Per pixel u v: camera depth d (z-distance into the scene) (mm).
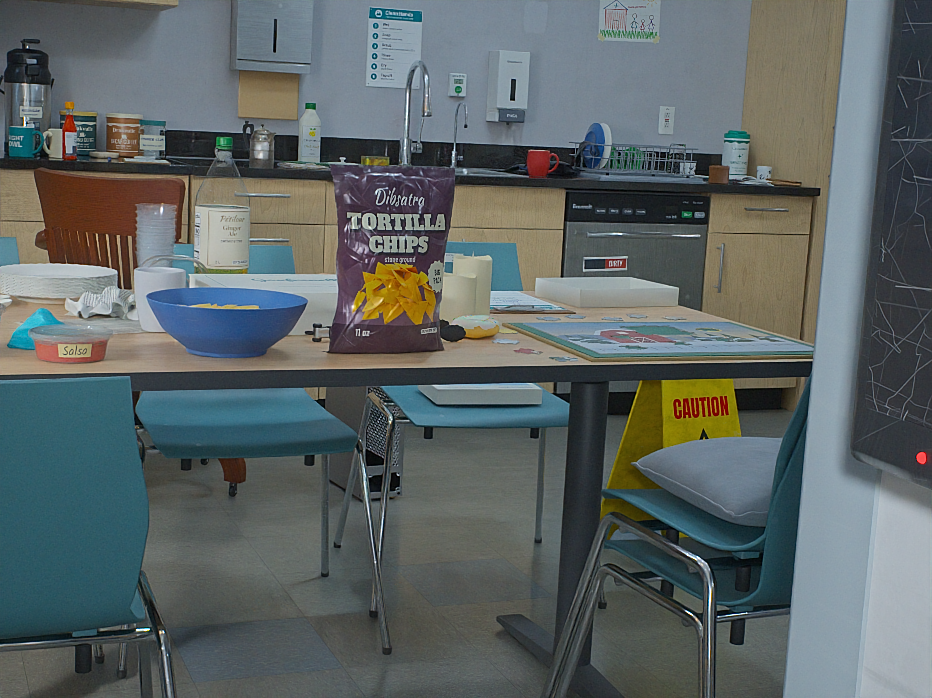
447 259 3683
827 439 621
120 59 5229
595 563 2305
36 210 4636
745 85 6166
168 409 3163
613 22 5905
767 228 5622
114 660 2921
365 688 2844
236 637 3078
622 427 5383
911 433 458
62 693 2749
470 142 5768
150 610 1970
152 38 5257
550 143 5894
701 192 5572
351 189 2256
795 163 5827
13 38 5087
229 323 2144
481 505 4211
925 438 451
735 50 6131
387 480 3274
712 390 3707
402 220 2289
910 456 458
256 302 2363
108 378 1682
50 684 2788
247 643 3047
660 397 3766
